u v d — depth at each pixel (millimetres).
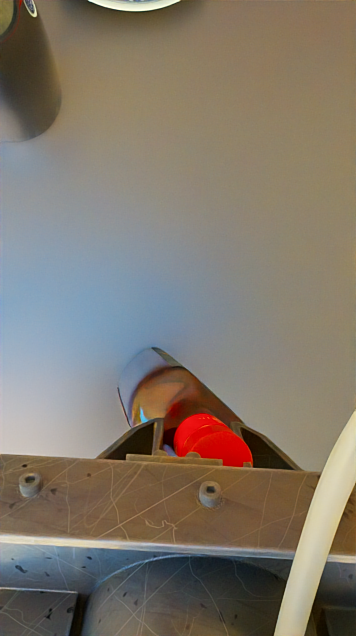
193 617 93
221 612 95
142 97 319
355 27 342
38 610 109
